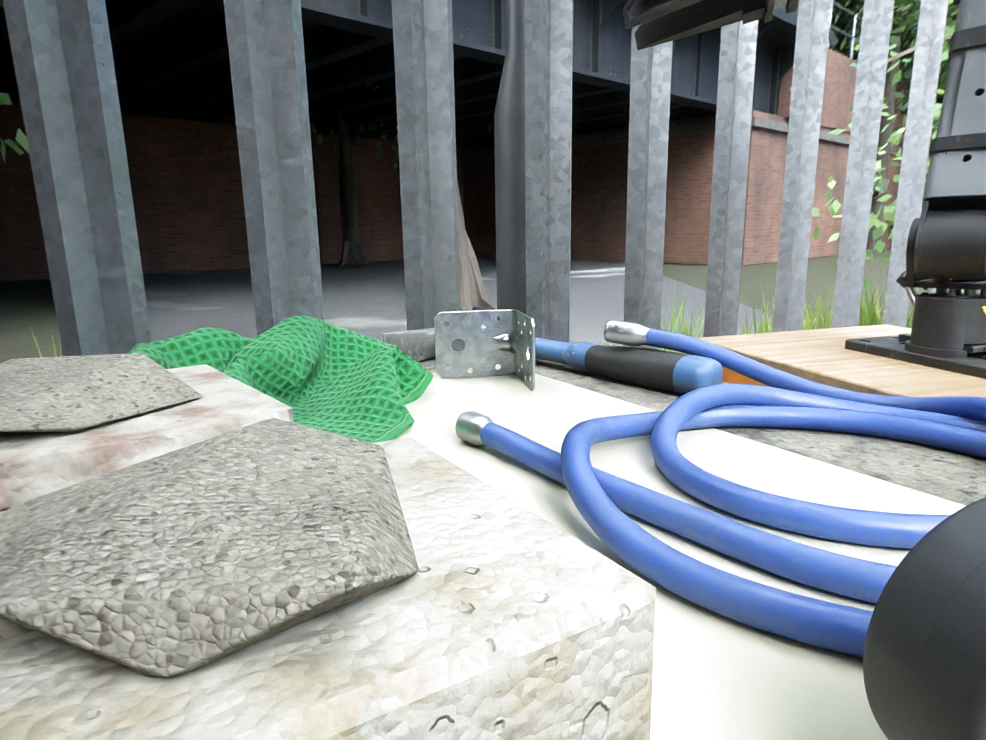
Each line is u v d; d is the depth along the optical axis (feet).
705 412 1.323
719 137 2.986
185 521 0.354
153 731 0.266
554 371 1.909
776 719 0.558
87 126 1.760
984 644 0.385
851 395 1.454
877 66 3.475
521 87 5.482
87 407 0.685
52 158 1.715
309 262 2.101
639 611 0.362
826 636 0.629
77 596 0.294
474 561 0.397
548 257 2.617
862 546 0.850
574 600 0.354
